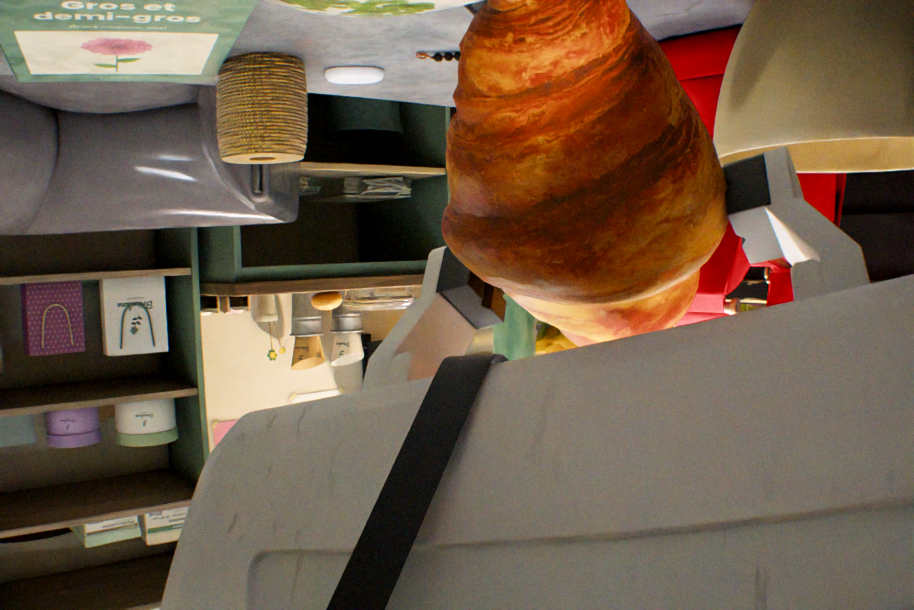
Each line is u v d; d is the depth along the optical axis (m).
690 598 0.109
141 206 1.621
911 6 0.346
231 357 2.622
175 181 1.595
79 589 2.108
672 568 0.113
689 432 0.121
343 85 0.749
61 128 1.531
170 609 0.158
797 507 0.105
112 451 2.332
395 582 0.127
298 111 0.627
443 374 0.159
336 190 2.359
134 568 2.292
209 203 1.653
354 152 2.810
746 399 0.119
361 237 2.825
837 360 0.113
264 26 0.537
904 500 0.097
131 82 1.234
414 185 2.525
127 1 0.423
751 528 0.109
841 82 0.350
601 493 0.125
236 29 0.502
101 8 0.430
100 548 2.309
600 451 0.129
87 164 1.542
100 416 2.186
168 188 1.601
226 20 0.480
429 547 0.140
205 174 1.608
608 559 0.120
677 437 0.122
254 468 0.178
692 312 0.564
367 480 0.156
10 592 2.047
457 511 0.139
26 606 1.963
